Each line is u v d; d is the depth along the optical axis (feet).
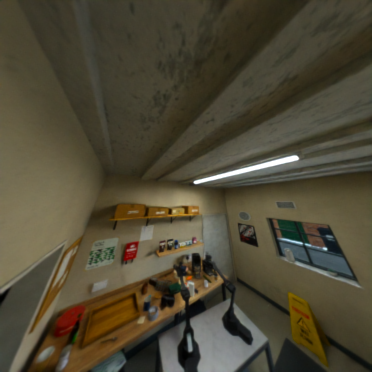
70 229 2.854
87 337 2.890
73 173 2.148
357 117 1.830
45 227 1.755
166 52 1.076
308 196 6.016
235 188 10.058
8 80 0.796
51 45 0.928
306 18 0.770
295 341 4.498
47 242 1.941
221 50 1.055
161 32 0.950
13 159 0.985
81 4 0.772
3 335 1.925
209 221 8.487
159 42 1.009
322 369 3.748
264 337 3.257
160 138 2.541
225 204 10.401
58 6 0.740
